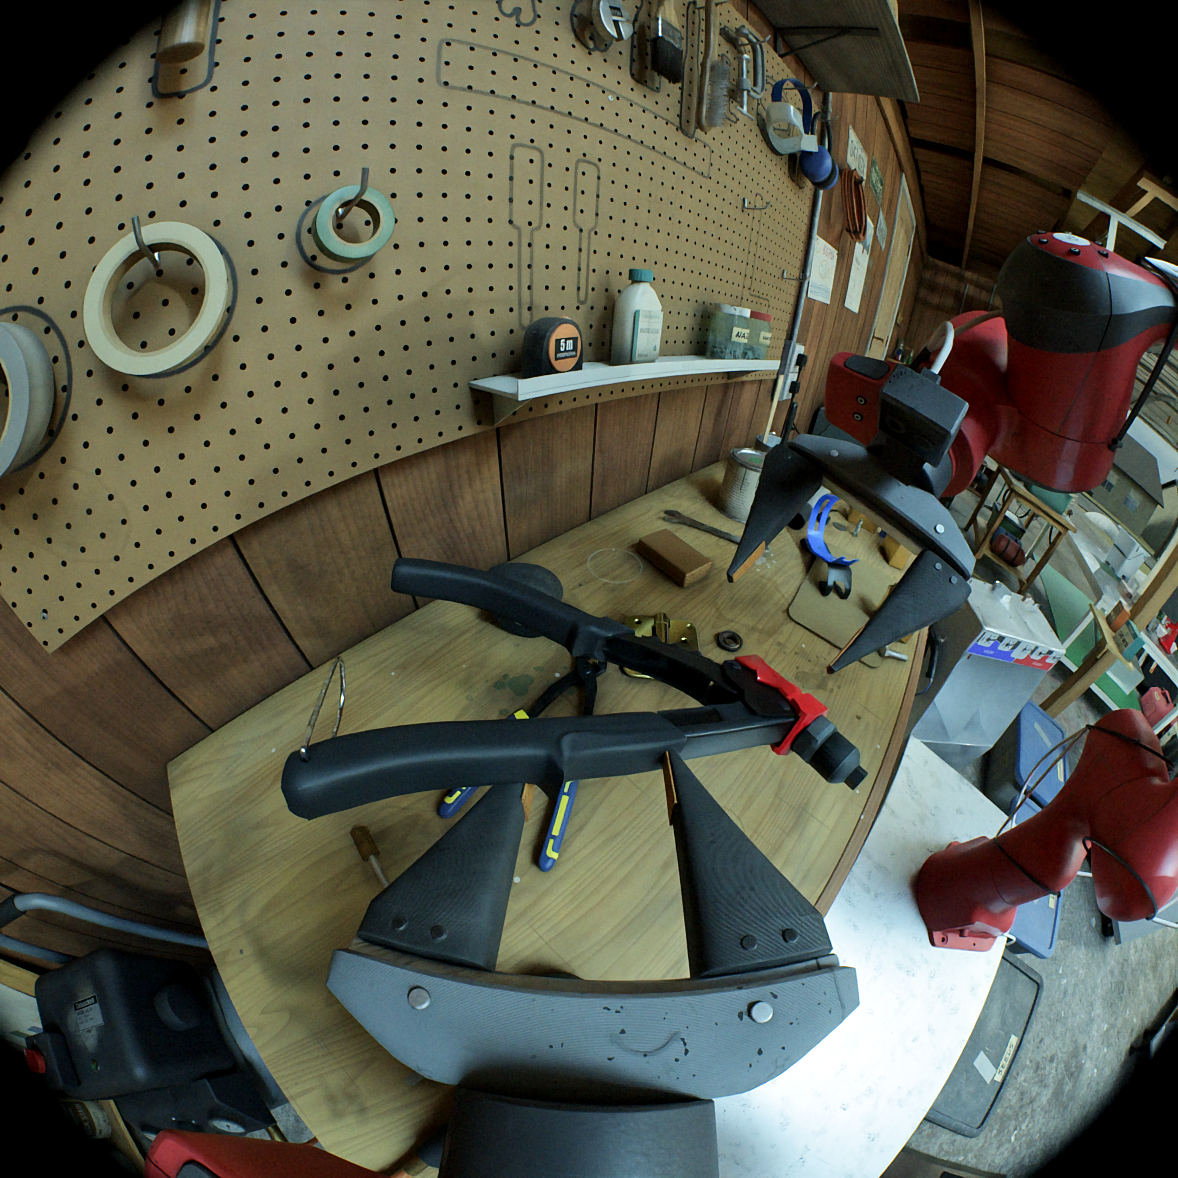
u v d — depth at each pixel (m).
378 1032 0.051
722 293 0.561
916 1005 0.232
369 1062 0.152
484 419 0.418
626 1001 0.063
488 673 0.462
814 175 0.418
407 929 0.080
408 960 0.076
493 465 0.497
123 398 0.142
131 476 0.175
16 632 0.118
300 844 0.288
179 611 0.275
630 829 0.336
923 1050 0.175
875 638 0.178
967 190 0.797
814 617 0.548
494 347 0.370
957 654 0.738
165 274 0.116
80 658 0.189
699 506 0.775
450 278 0.288
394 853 0.301
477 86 0.151
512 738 0.134
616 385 0.532
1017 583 2.281
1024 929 0.457
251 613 0.346
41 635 0.136
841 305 1.045
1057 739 0.921
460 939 0.080
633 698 0.445
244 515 0.276
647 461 0.743
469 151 0.204
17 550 0.100
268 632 0.373
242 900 0.229
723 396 0.810
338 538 0.391
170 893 0.347
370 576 0.449
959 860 0.322
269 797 0.315
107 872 0.235
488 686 0.448
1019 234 0.837
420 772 0.116
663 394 0.660
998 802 0.962
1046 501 1.606
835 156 0.511
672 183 0.349
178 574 0.261
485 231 0.275
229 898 0.226
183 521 0.231
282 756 0.353
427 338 0.314
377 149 0.158
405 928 0.080
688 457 0.848
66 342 0.079
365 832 0.295
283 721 0.384
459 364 0.356
